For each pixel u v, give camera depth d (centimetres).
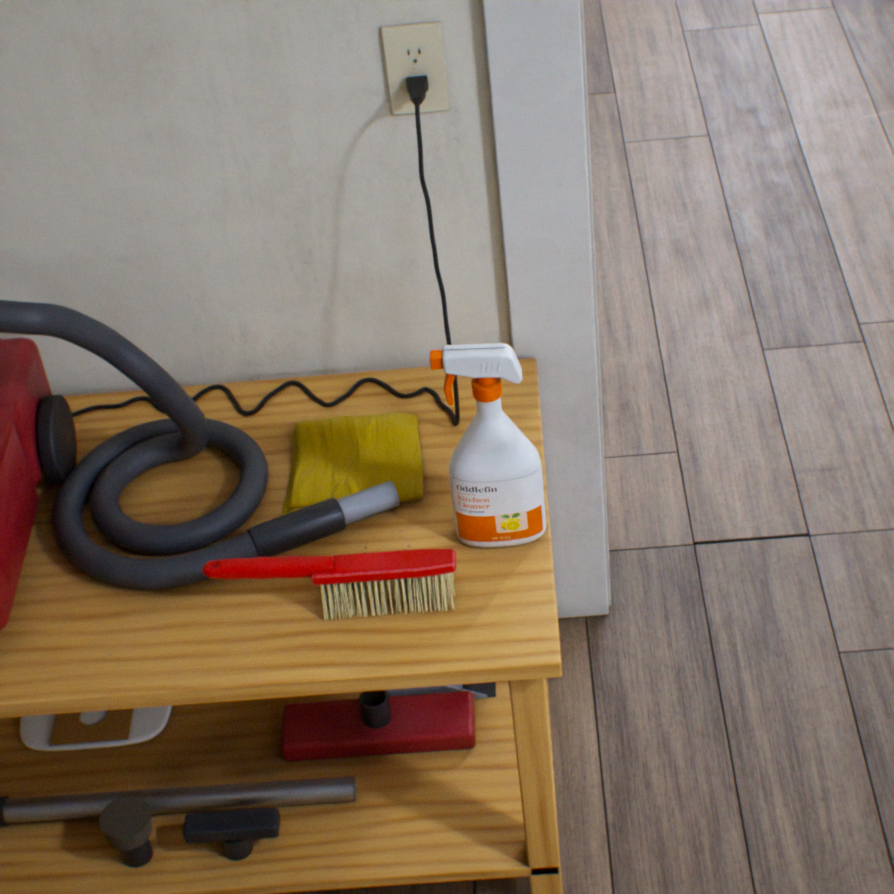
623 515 273.3
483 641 186.9
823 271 318.9
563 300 219.7
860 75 373.1
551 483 239.8
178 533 200.0
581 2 195.3
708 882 219.5
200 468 213.7
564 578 251.8
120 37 197.2
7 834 223.1
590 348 224.7
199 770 228.3
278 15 195.7
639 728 239.8
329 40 197.8
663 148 357.4
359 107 203.5
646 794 231.0
